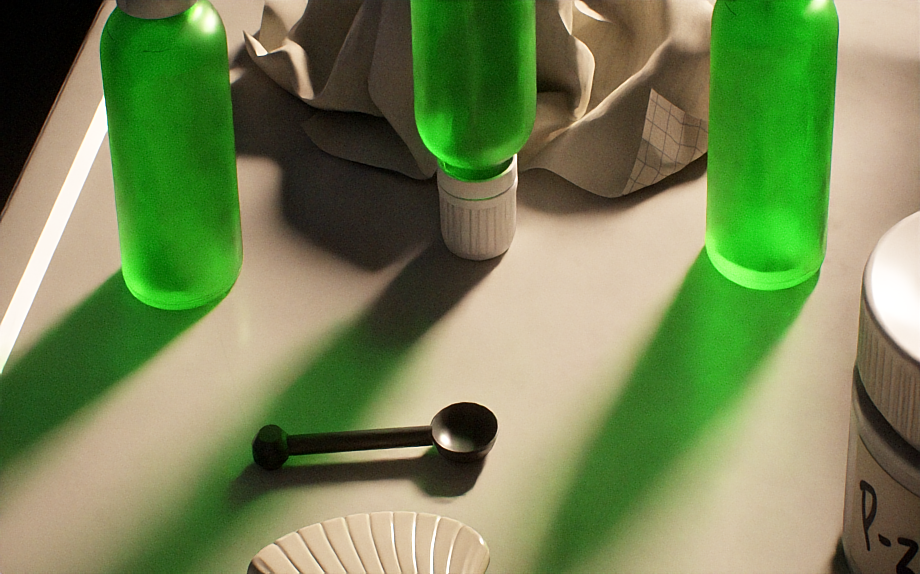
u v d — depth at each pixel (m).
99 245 0.568
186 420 0.511
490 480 0.491
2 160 2.452
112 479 0.495
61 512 0.487
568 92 0.591
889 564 0.442
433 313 0.540
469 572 0.434
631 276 0.550
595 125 0.580
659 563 0.468
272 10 0.641
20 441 0.507
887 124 0.601
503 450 0.499
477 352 0.527
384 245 0.564
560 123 0.584
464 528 0.443
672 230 0.565
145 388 0.521
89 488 0.493
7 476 0.497
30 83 2.582
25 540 0.480
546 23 0.585
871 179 0.580
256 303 0.546
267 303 0.546
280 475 0.494
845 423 0.502
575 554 0.471
